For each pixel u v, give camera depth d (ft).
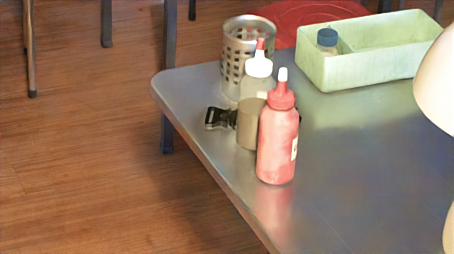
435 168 6.778
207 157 6.774
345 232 6.249
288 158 6.482
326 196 6.506
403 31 7.911
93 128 11.499
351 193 6.540
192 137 6.933
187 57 12.720
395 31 7.885
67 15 13.372
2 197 10.519
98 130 11.474
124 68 12.467
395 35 7.902
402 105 7.327
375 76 7.476
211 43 12.997
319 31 7.437
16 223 10.223
